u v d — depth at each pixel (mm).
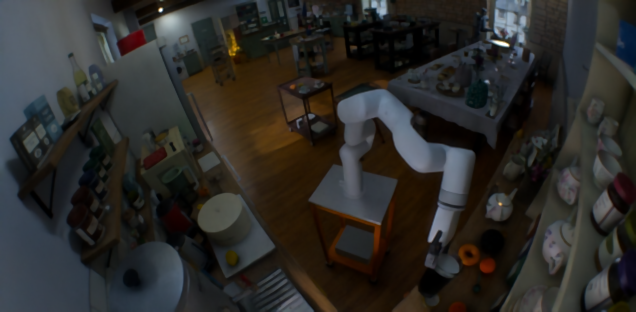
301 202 2399
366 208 1145
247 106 4538
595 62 337
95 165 654
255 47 7792
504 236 820
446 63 2959
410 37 4489
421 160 512
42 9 379
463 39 5285
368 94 679
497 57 3047
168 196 1379
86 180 551
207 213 1039
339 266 1788
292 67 6118
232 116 4304
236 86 5723
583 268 168
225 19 7964
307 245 1992
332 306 779
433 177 2349
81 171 662
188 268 462
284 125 3677
